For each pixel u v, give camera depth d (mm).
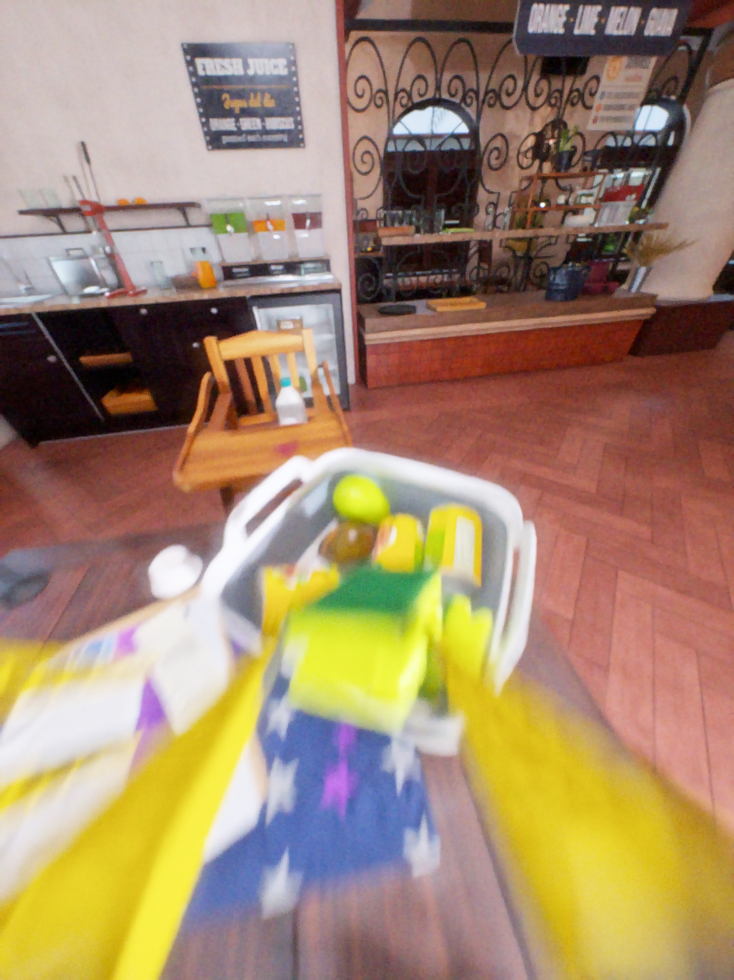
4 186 1863
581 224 2629
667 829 60
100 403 2285
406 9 3429
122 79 1693
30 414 2187
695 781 829
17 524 1708
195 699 374
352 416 2519
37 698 159
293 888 266
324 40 1727
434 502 474
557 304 2701
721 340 3601
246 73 1745
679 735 904
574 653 1087
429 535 427
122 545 576
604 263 2919
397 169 2433
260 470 687
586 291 2900
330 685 151
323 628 152
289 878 270
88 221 2021
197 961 241
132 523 1677
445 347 2795
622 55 1688
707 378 2806
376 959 239
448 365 2911
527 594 265
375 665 140
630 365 3118
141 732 351
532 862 60
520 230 2527
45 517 1742
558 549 1430
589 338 2982
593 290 2848
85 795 312
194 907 260
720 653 1067
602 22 1601
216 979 235
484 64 3782
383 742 339
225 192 2046
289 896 263
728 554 1371
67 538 1611
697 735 902
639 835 60
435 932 247
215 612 294
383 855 278
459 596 415
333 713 362
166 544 573
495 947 241
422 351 2782
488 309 2628
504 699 106
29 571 539
